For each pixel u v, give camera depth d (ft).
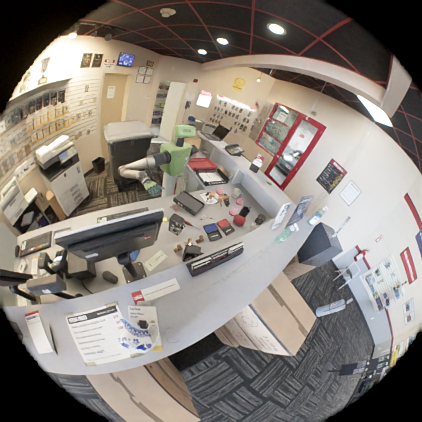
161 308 1.291
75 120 3.294
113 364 0.482
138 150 5.985
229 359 3.155
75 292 1.265
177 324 1.215
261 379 2.405
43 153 1.844
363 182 6.304
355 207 7.223
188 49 4.494
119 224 1.026
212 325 1.332
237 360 3.157
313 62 1.870
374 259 5.531
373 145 4.691
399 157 2.715
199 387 1.913
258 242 2.602
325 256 3.511
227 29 1.839
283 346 1.520
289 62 2.595
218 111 14.707
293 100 9.685
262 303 2.093
